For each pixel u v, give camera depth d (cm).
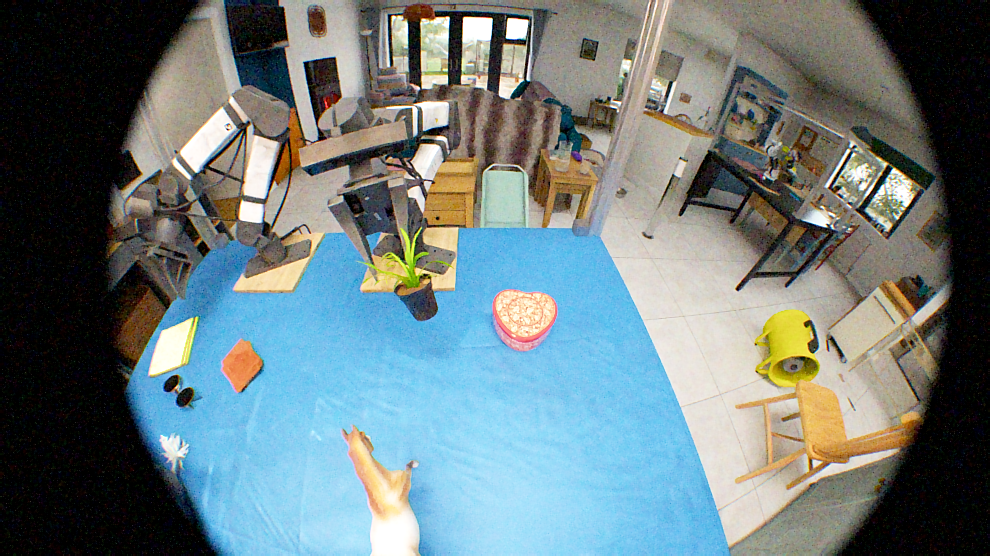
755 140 340.8
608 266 64.0
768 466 74.1
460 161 195.5
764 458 92.1
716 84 462.1
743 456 94.8
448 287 51.6
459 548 21.8
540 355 44.8
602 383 42.0
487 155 222.8
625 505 27.5
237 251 50.0
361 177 26.1
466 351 43.5
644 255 207.5
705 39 343.5
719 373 133.0
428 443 31.6
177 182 21.8
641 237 226.2
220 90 117.7
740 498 78.6
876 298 108.7
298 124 244.8
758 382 128.2
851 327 132.8
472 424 34.8
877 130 169.2
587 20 375.5
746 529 66.2
